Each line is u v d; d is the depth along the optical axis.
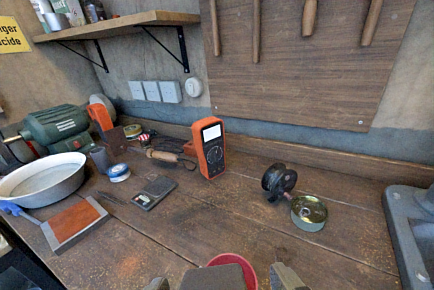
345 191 0.501
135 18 0.450
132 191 0.571
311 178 0.557
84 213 0.476
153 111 0.899
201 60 0.639
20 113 0.758
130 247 0.410
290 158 0.627
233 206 0.487
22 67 0.739
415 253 0.323
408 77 0.410
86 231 0.440
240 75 0.578
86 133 0.832
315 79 0.484
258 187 0.541
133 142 0.869
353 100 0.466
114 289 0.341
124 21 0.471
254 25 0.459
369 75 0.427
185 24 0.584
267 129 0.644
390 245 0.369
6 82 0.710
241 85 0.593
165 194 0.532
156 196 0.515
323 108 0.508
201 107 0.740
